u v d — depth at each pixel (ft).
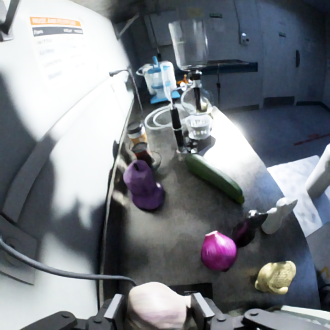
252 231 0.716
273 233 0.784
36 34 0.313
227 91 6.409
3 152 0.295
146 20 3.631
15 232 0.270
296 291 0.401
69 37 0.696
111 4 1.029
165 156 1.585
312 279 0.390
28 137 0.454
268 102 6.906
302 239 0.659
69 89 0.808
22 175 0.364
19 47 0.234
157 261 0.846
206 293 0.588
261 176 1.138
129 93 2.642
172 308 0.203
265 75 5.721
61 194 0.633
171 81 2.763
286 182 1.423
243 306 0.498
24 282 0.181
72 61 0.812
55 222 0.531
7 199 0.263
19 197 0.327
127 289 0.716
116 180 1.253
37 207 0.447
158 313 0.181
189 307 0.251
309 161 1.506
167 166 1.470
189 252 0.855
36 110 0.505
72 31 0.711
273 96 6.617
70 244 0.575
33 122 0.487
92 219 0.848
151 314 0.176
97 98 1.261
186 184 1.265
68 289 0.396
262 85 6.116
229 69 5.522
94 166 1.043
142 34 4.211
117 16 1.672
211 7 3.367
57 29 0.501
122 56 2.497
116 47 2.112
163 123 2.127
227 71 5.595
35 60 0.414
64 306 0.290
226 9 3.363
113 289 0.663
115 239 0.947
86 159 0.951
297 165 1.531
